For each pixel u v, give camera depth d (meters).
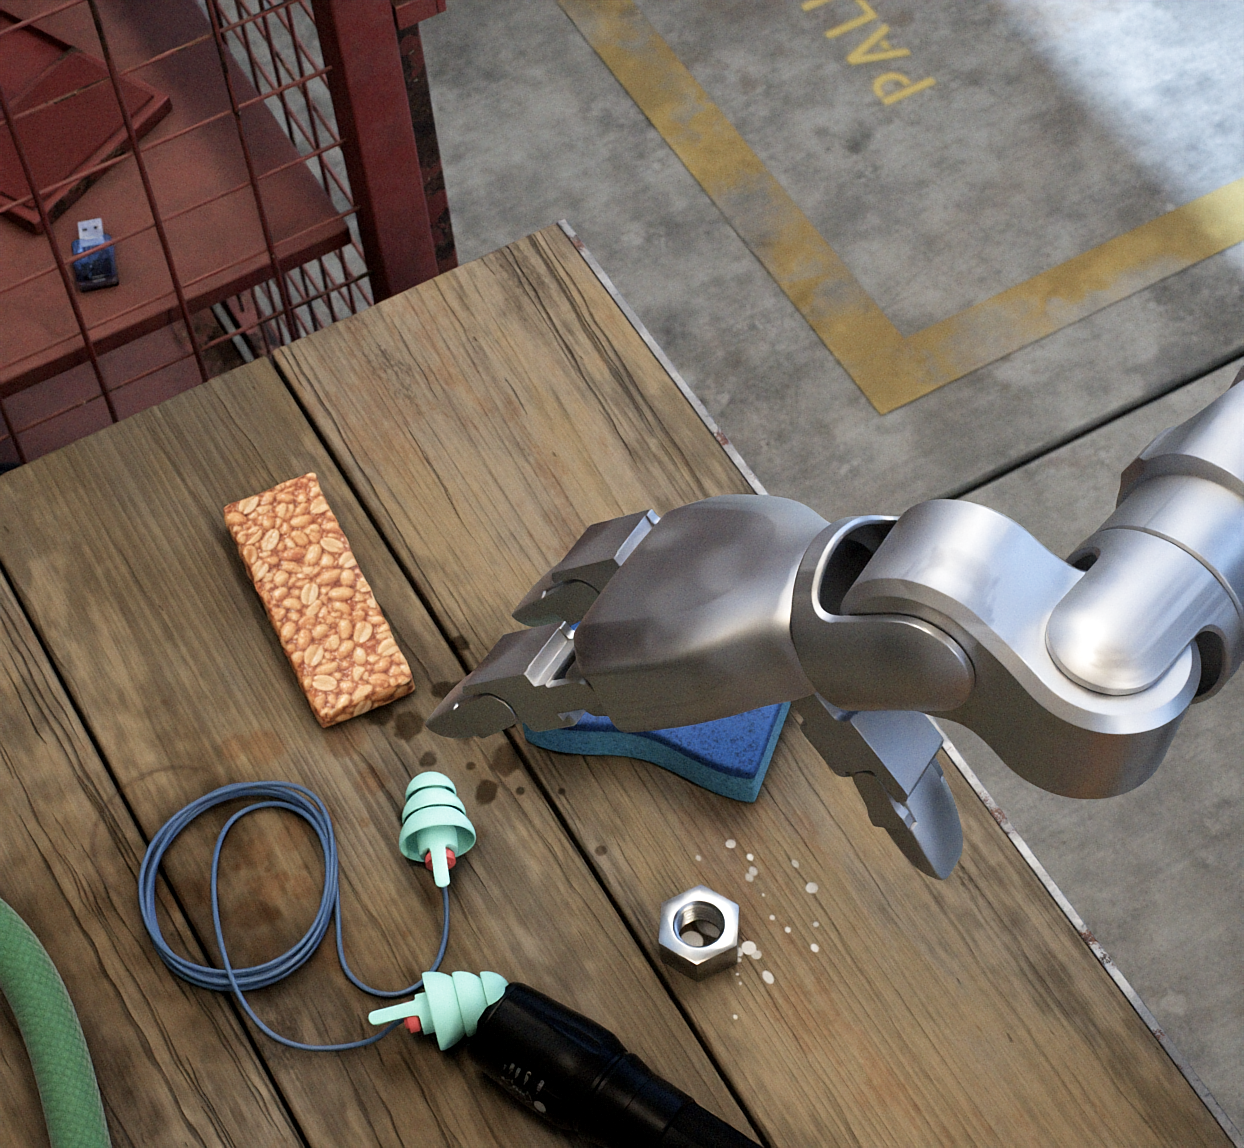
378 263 1.455
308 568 1.176
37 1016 1.062
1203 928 2.062
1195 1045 2.011
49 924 1.108
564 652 0.902
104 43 1.258
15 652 1.180
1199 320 2.373
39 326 1.434
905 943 1.079
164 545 1.206
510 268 1.279
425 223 1.439
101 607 1.190
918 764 0.884
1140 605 0.796
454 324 1.263
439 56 2.600
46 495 1.225
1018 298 2.396
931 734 0.890
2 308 1.442
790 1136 1.039
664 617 0.858
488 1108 1.053
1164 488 0.832
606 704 0.876
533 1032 1.024
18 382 1.422
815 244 2.444
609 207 2.484
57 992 1.071
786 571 0.845
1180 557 0.808
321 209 1.466
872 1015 1.064
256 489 1.219
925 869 0.909
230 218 1.466
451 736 0.951
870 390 2.352
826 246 2.442
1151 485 0.838
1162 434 0.854
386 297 1.476
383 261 1.446
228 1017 1.080
